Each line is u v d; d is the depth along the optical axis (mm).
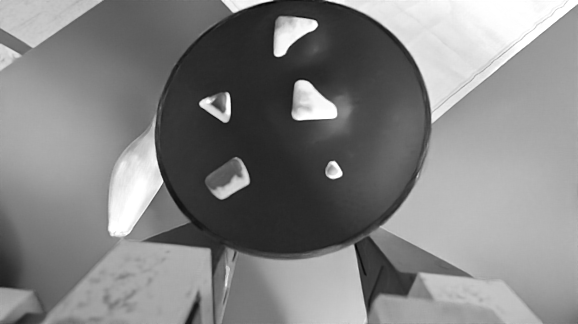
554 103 213
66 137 266
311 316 199
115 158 253
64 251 237
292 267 209
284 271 209
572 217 193
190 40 274
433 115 222
